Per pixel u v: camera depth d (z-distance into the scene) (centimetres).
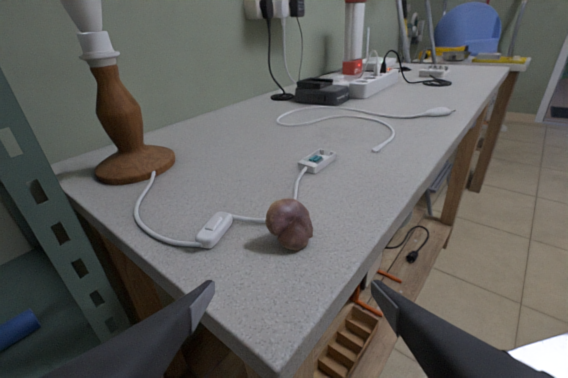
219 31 78.5
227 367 89.3
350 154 51.7
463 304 119.3
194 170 50.3
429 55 177.4
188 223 37.1
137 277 68.6
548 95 272.2
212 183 45.8
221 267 30.1
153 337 8.7
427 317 9.7
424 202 182.7
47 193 28.2
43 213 28.4
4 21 47.4
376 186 41.8
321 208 38.0
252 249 32.1
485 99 75.4
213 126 70.5
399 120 65.4
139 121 48.5
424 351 8.7
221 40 79.7
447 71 102.9
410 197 39.0
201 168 50.8
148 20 64.1
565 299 118.2
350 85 83.5
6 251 55.7
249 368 34.0
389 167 46.5
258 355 22.1
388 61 121.7
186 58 73.3
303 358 24.0
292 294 26.6
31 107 52.9
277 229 30.4
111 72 44.1
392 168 46.2
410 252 122.6
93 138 62.0
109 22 58.6
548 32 253.8
